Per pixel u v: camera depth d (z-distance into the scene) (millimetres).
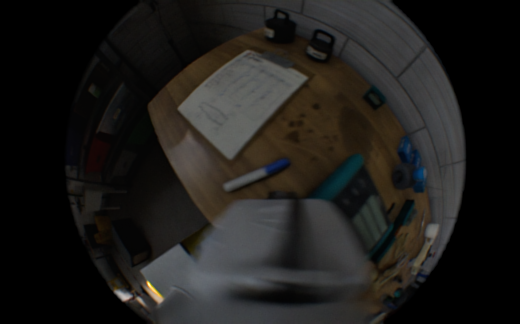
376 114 266
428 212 188
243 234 64
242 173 242
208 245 54
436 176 152
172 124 265
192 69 301
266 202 117
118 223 721
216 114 260
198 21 575
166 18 399
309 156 246
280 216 86
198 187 238
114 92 403
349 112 265
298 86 271
